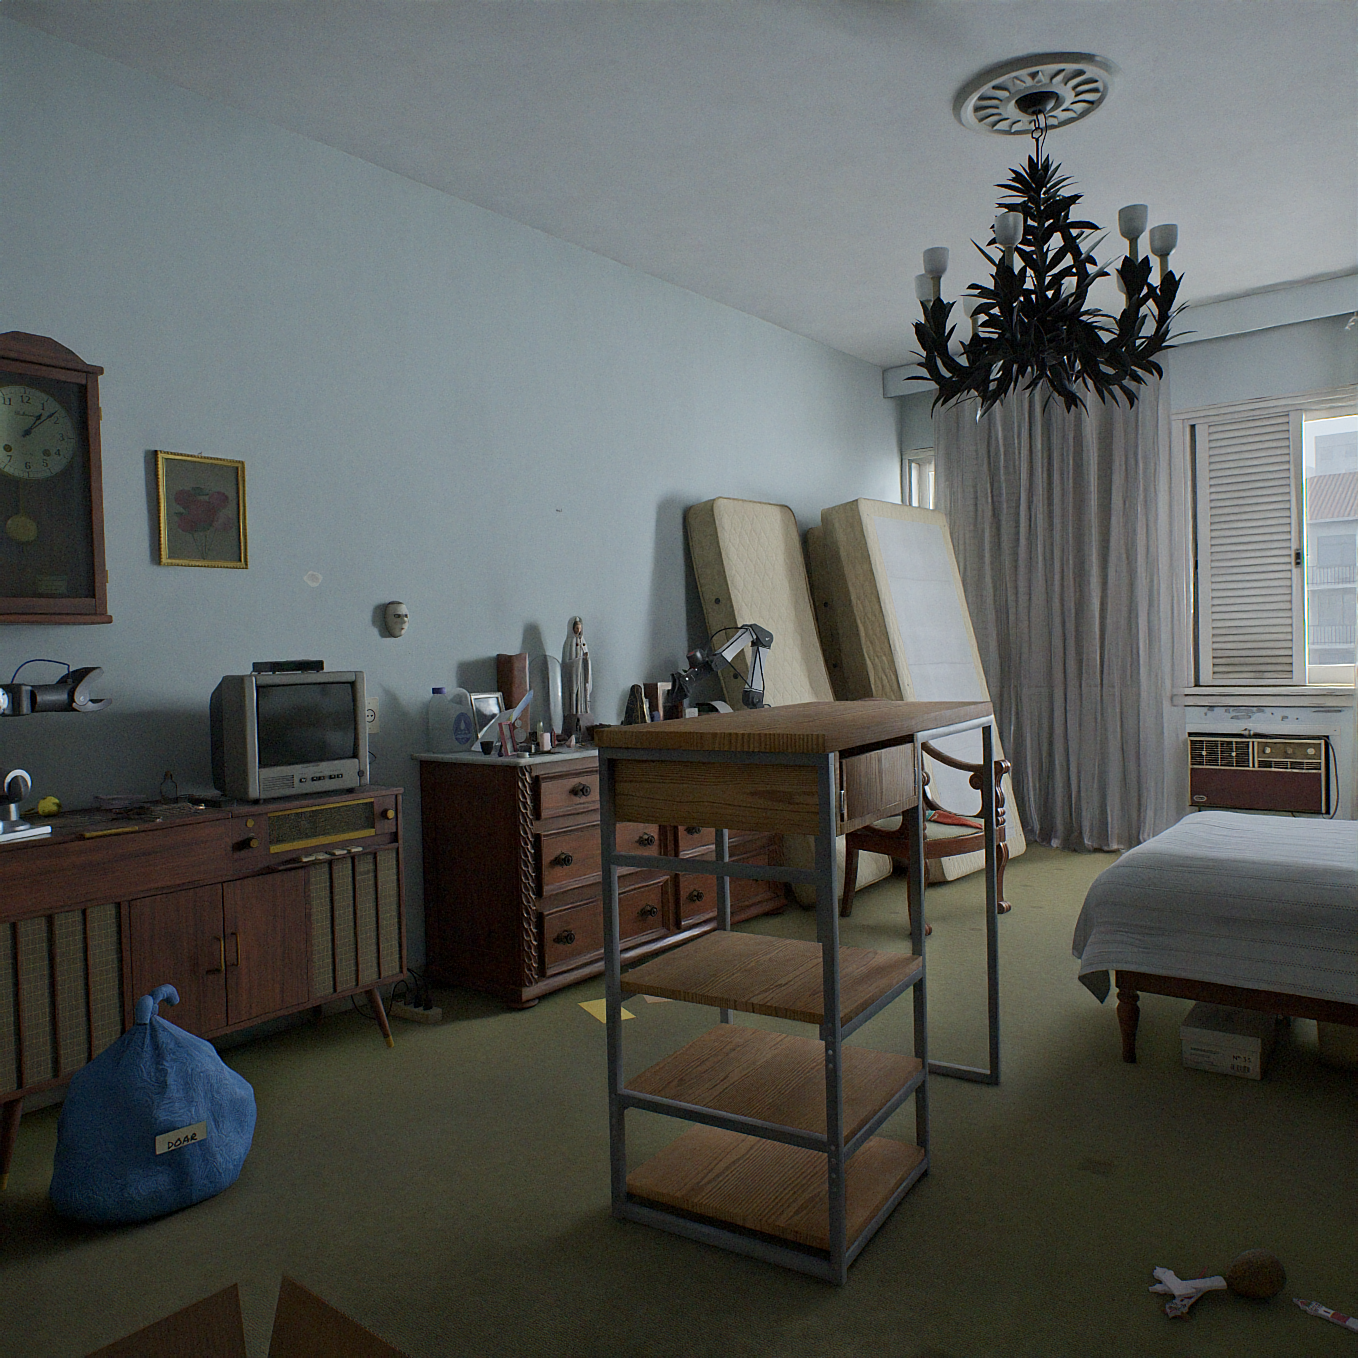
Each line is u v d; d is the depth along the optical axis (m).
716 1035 2.474
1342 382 5.231
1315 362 5.297
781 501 5.599
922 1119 2.308
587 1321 1.841
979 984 3.605
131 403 3.003
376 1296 1.930
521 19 2.837
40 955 2.407
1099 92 3.264
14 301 2.773
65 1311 1.911
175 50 2.935
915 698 5.179
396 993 3.671
